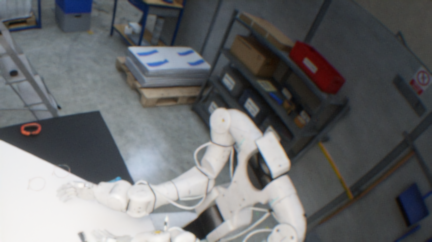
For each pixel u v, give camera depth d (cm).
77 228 105.1
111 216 107.8
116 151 124.4
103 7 400.6
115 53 307.8
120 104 255.4
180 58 243.4
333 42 93.4
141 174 213.6
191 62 241.4
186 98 252.7
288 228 55.7
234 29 193.9
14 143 125.9
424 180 44.9
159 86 254.4
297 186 177.2
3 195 111.9
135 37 297.6
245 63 167.7
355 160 107.3
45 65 288.5
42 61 293.2
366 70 74.3
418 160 48.3
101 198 93.3
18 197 111.5
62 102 254.5
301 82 142.1
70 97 258.6
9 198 111.2
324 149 123.9
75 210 109.0
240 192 78.3
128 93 265.1
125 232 104.5
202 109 245.1
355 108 96.0
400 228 67.7
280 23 136.1
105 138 128.2
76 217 107.4
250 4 157.1
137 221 106.8
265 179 65.9
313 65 101.8
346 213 122.6
